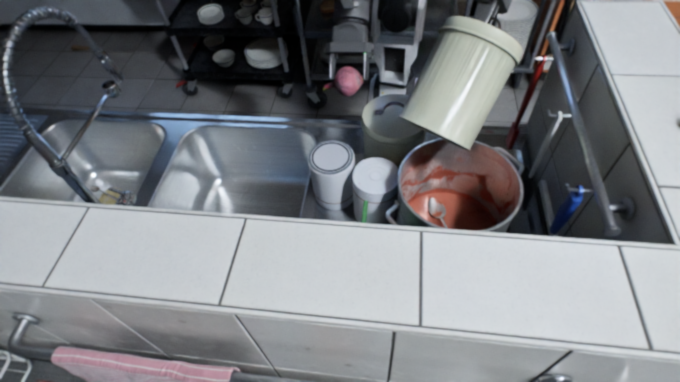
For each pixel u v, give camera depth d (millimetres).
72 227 609
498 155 877
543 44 2388
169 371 585
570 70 887
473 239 551
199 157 1352
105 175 1523
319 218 1047
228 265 553
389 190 899
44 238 601
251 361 705
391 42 1473
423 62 2393
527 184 929
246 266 550
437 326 485
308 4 2955
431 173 997
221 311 517
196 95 2768
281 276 538
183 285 540
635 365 479
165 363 592
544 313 485
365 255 547
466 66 714
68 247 589
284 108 2627
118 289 543
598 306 486
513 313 488
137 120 1323
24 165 1256
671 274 503
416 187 1017
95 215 620
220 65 2603
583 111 813
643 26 807
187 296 530
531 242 542
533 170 891
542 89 1053
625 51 765
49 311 621
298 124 1256
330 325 507
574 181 834
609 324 473
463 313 492
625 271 511
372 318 496
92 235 598
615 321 474
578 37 858
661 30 795
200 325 576
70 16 834
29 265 575
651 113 666
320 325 511
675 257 516
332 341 556
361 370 658
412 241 555
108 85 979
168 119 1313
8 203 646
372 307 504
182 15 2484
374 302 508
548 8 2342
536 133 1078
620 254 525
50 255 582
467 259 534
